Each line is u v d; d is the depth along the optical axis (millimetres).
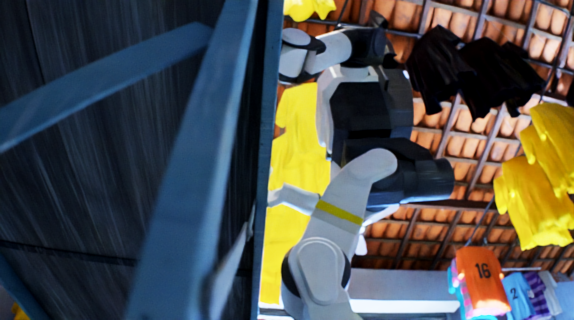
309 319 704
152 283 126
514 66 2439
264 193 660
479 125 4225
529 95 2319
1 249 936
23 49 537
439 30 2445
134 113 624
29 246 903
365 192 928
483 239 5142
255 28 524
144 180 729
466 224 5061
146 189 746
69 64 559
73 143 670
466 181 4690
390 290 4941
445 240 5136
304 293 723
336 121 1132
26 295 1081
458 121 4236
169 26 522
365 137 1106
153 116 628
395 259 5355
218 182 177
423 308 4986
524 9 3499
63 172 721
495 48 2401
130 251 894
